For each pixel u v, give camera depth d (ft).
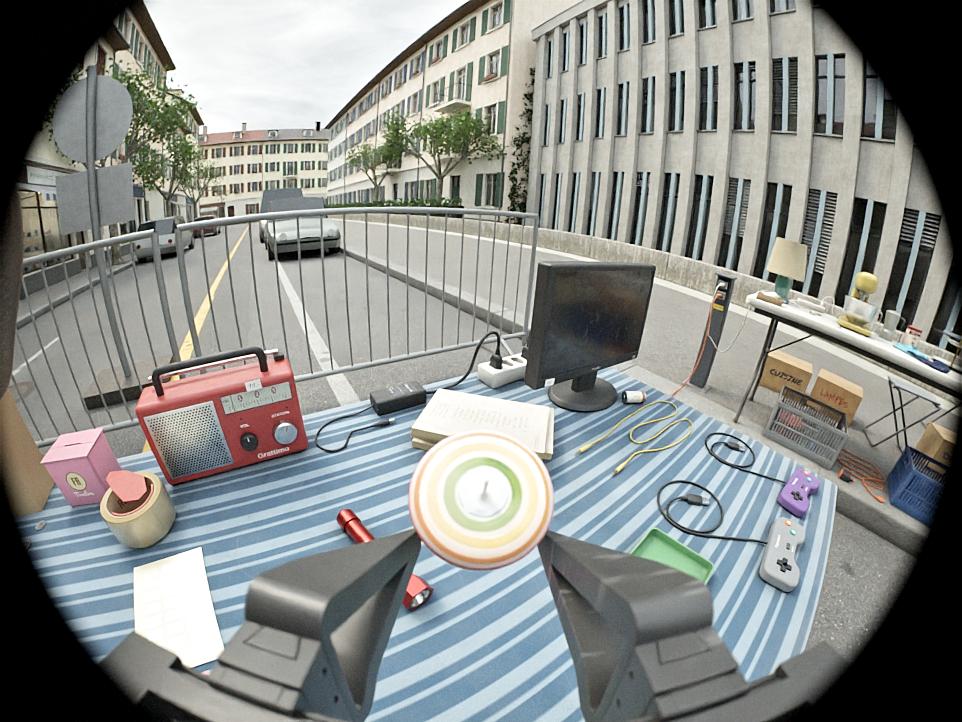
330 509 1.301
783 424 4.737
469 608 0.958
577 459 1.711
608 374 2.664
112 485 0.907
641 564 0.240
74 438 0.939
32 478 0.780
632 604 0.176
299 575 0.208
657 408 2.199
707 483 1.494
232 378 1.335
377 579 0.265
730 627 0.774
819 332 3.917
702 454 1.720
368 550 0.297
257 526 1.142
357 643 0.244
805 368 6.139
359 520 1.216
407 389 2.087
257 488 1.332
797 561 0.946
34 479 0.793
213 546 0.995
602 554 0.282
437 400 1.904
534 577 1.079
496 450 0.365
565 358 2.006
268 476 1.415
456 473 0.347
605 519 1.331
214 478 1.325
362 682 0.211
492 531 0.314
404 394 2.033
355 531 1.136
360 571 0.241
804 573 0.880
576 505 1.415
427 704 0.641
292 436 1.487
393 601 0.300
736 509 1.301
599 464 1.673
